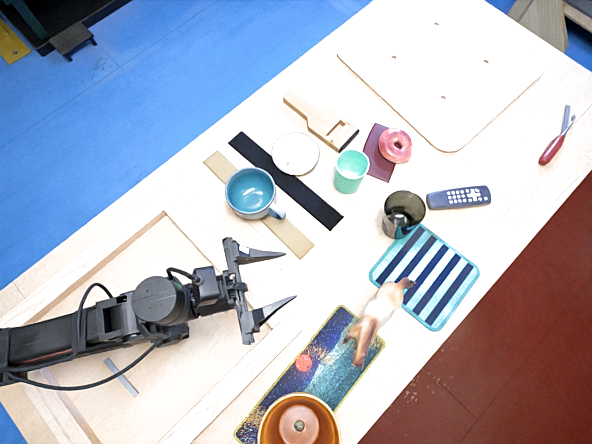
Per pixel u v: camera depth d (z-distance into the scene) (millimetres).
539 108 1016
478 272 865
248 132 985
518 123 1000
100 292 848
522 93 1031
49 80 2062
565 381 1584
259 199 911
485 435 1517
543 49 1081
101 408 771
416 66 1047
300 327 797
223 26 2194
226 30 2185
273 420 712
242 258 599
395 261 872
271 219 904
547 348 1627
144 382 788
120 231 863
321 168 953
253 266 870
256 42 2158
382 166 955
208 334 820
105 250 849
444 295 847
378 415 771
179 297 523
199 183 937
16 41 2135
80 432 730
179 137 1952
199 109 2009
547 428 1526
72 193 1846
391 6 1130
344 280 861
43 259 871
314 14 2229
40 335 567
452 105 1006
